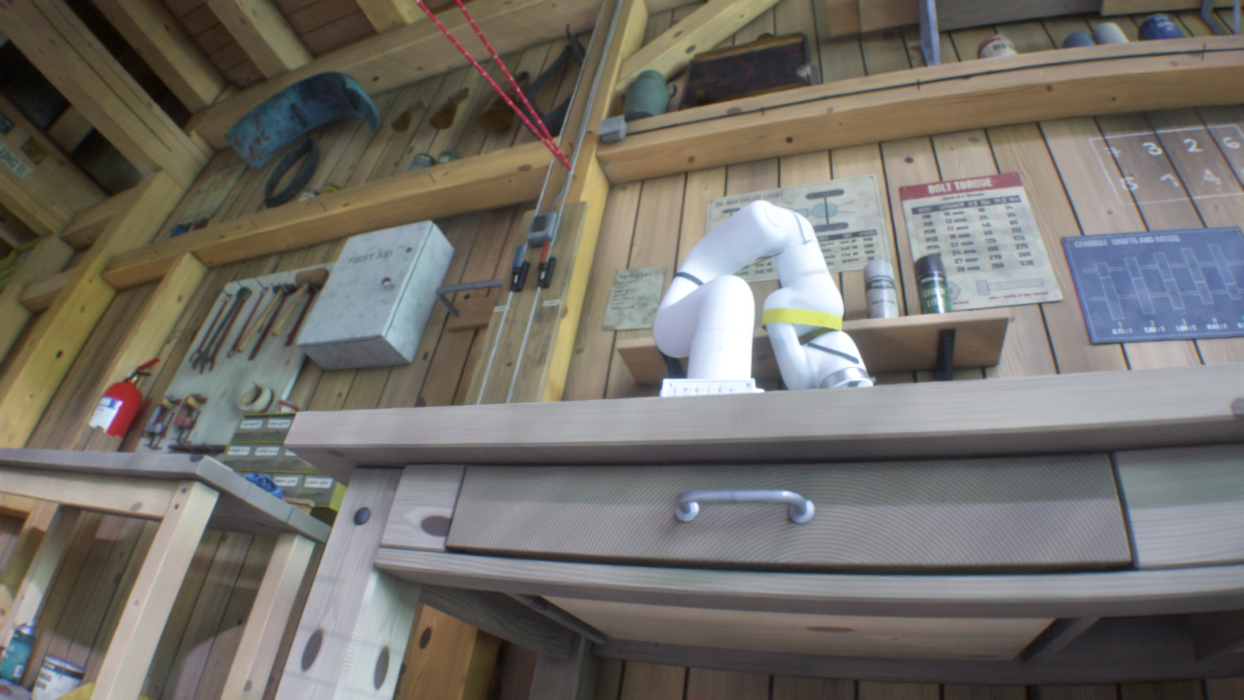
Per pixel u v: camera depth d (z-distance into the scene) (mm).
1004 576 444
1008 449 488
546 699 1076
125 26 3254
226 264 2756
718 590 517
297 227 2450
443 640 1191
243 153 3162
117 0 3107
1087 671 838
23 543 1938
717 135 1807
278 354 2111
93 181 3941
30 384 2645
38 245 3696
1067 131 1520
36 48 2700
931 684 982
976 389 493
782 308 993
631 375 1578
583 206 1764
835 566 496
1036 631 615
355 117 3150
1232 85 1321
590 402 626
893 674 944
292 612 1524
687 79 2084
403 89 3130
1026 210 1431
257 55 3390
